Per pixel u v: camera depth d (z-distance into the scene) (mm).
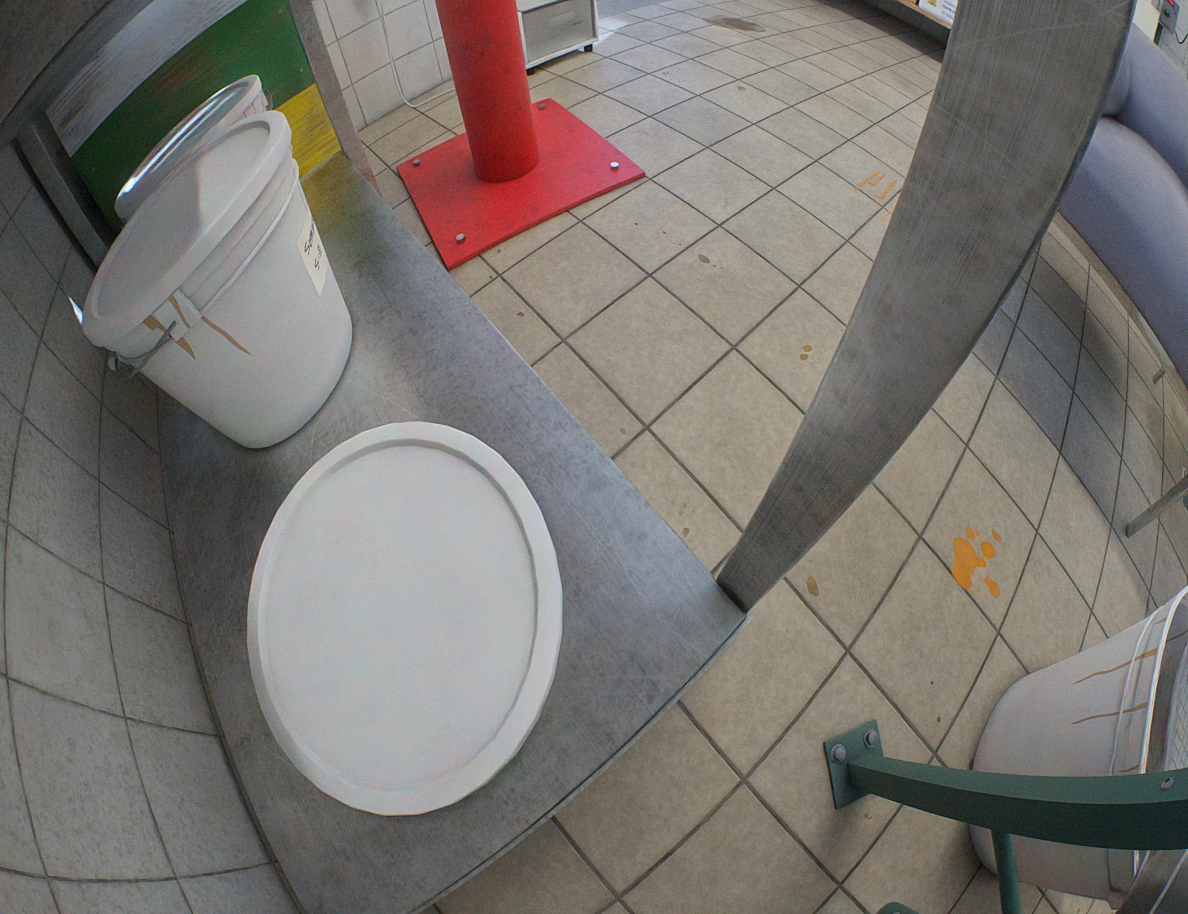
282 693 359
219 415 412
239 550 436
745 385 712
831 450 188
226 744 390
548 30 1315
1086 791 125
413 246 619
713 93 1149
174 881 189
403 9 1063
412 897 286
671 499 642
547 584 388
